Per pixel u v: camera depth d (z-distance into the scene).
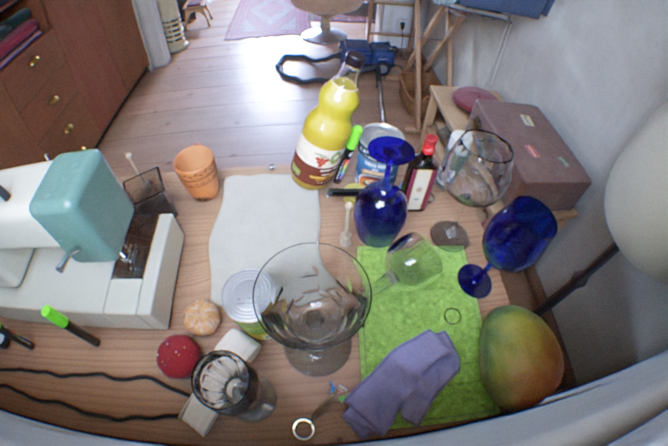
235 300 0.406
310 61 2.505
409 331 0.497
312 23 3.109
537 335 0.385
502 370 0.376
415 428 0.410
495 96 1.511
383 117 1.985
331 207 0.641
